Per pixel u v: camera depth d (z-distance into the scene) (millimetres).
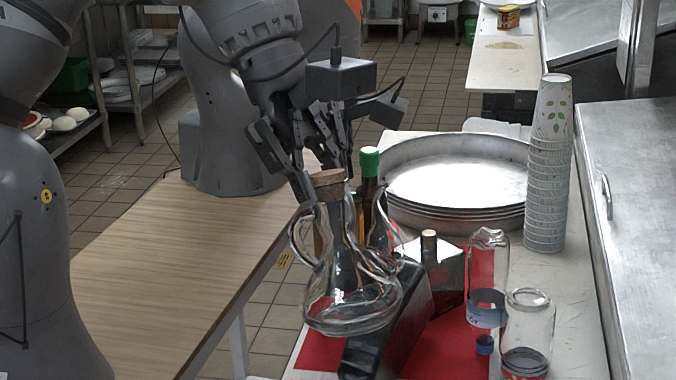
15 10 1040
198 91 1792
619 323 1155
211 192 1855
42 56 1063
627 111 1897
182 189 1898
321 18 1101
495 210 1543
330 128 917
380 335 1138
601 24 2481
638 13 2008
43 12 1055
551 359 1231
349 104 1176
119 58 5417
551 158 1438
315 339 1303
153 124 5082
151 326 1388
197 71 1762
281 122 851
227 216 1759
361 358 1137
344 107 1173
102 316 1423
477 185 1742
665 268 1263
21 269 1024
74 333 1163
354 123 4935
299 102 856
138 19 6148
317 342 1296
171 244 1654
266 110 854
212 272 1544
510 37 2943
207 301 1452
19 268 1038
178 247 1641
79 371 1163
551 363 1222
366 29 6570
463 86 5492
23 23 1043
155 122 5114
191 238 1674
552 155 1437
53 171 1056
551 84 1395
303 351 1276
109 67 5277
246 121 1808
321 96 808
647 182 1544
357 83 814
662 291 1207
